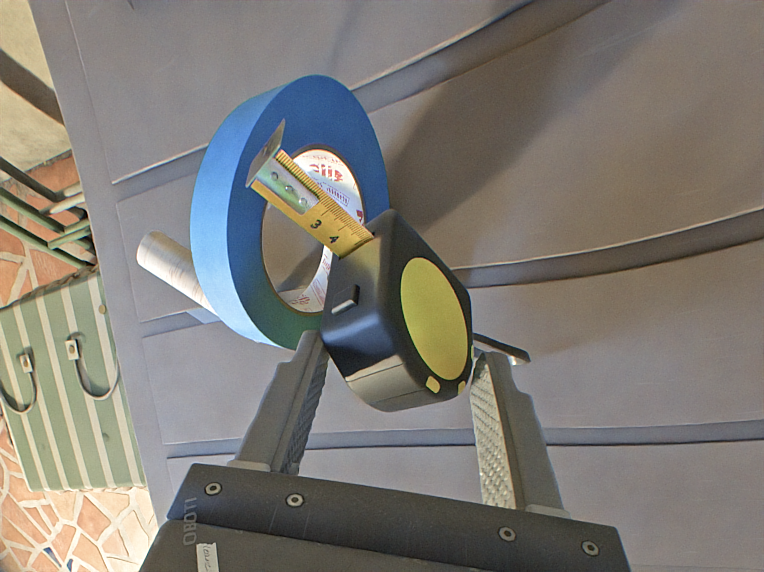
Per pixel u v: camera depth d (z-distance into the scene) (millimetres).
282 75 205
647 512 247
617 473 244
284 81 206
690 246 190
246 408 309
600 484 250
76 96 243
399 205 217
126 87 230
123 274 290
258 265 174
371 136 174
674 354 207
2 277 919
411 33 185
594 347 218
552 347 226
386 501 96
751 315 192
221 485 102
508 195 199
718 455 221
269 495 99
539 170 191
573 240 199
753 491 224
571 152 186
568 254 203
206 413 320
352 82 198
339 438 300
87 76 234
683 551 250
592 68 174
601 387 226
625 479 244
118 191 262
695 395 212
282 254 250
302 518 94
